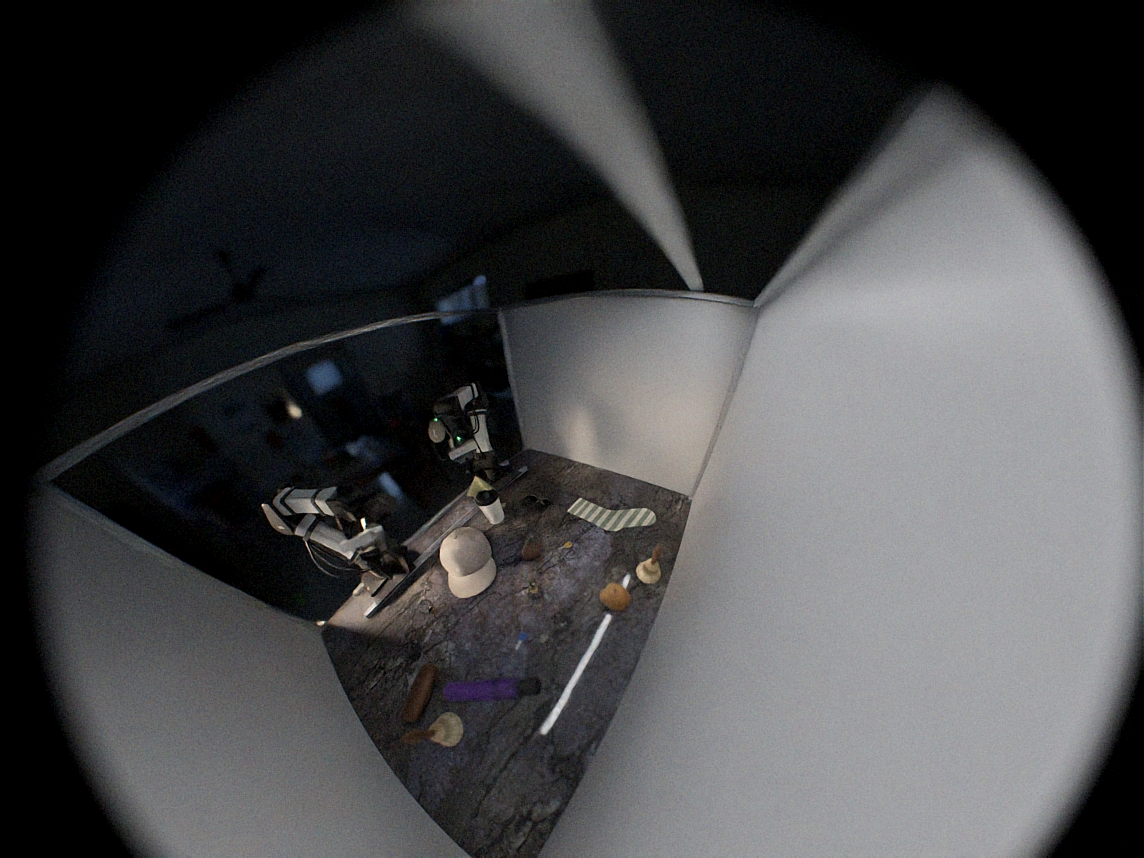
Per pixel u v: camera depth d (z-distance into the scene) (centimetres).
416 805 22.4
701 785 7.1
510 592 62.3
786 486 13.5
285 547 172.0
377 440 393.5
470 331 257.2
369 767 23.2
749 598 13.7
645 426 80.4
